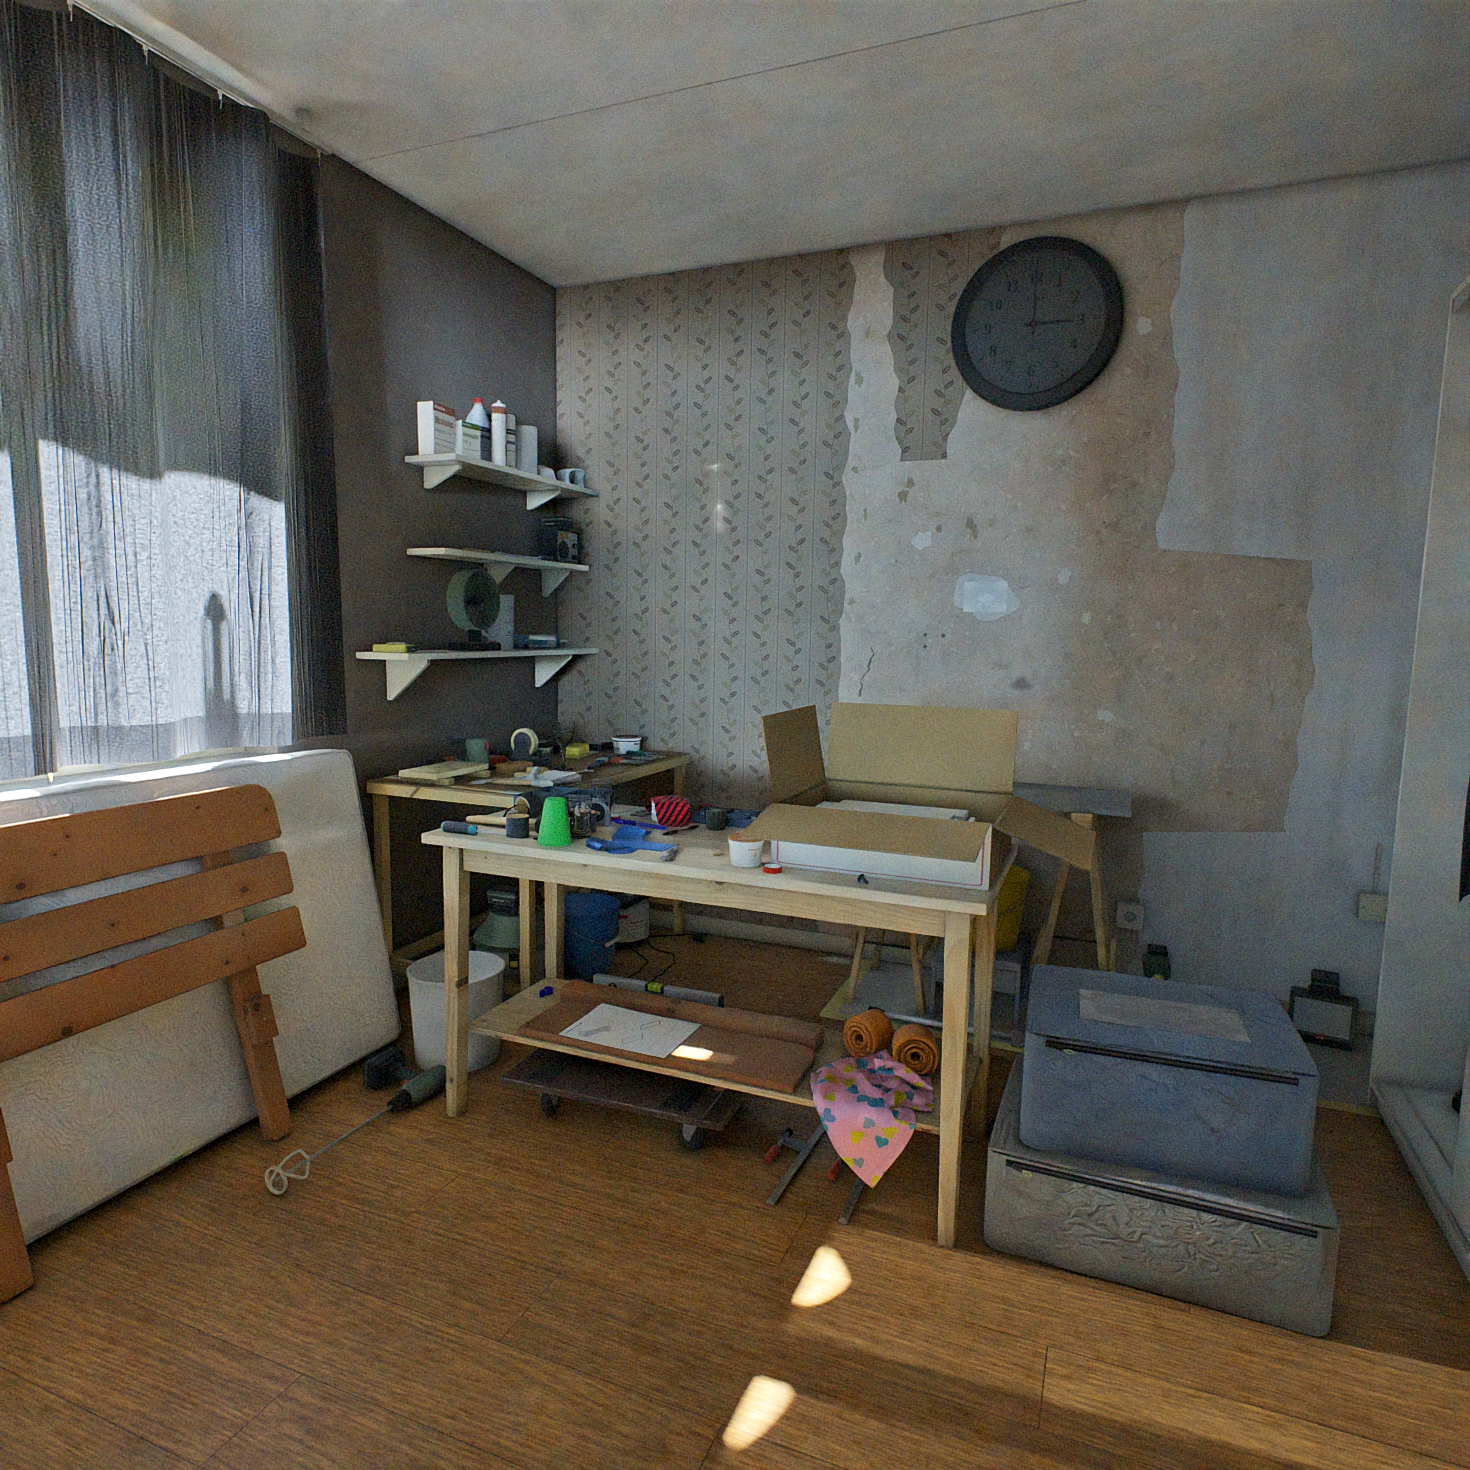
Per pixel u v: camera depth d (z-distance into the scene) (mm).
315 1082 2509
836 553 3517
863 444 3436
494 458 3301
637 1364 1616
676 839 2305
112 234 2061
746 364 3574
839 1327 1710
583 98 2457
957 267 3248
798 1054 2263
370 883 2765
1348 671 2932
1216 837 3123
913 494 3386
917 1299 1785
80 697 2148
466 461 3085
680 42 2214
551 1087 2321
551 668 3847
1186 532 3064
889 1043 2294
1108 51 2220
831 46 2219
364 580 2985
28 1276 1763
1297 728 3001
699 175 2865
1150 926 3231
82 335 2061
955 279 3255
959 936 1869
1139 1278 1817
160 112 2192
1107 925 3171
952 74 2322
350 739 2973
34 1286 1778
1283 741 3020
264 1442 1450
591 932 3332
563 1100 2507
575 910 3562
